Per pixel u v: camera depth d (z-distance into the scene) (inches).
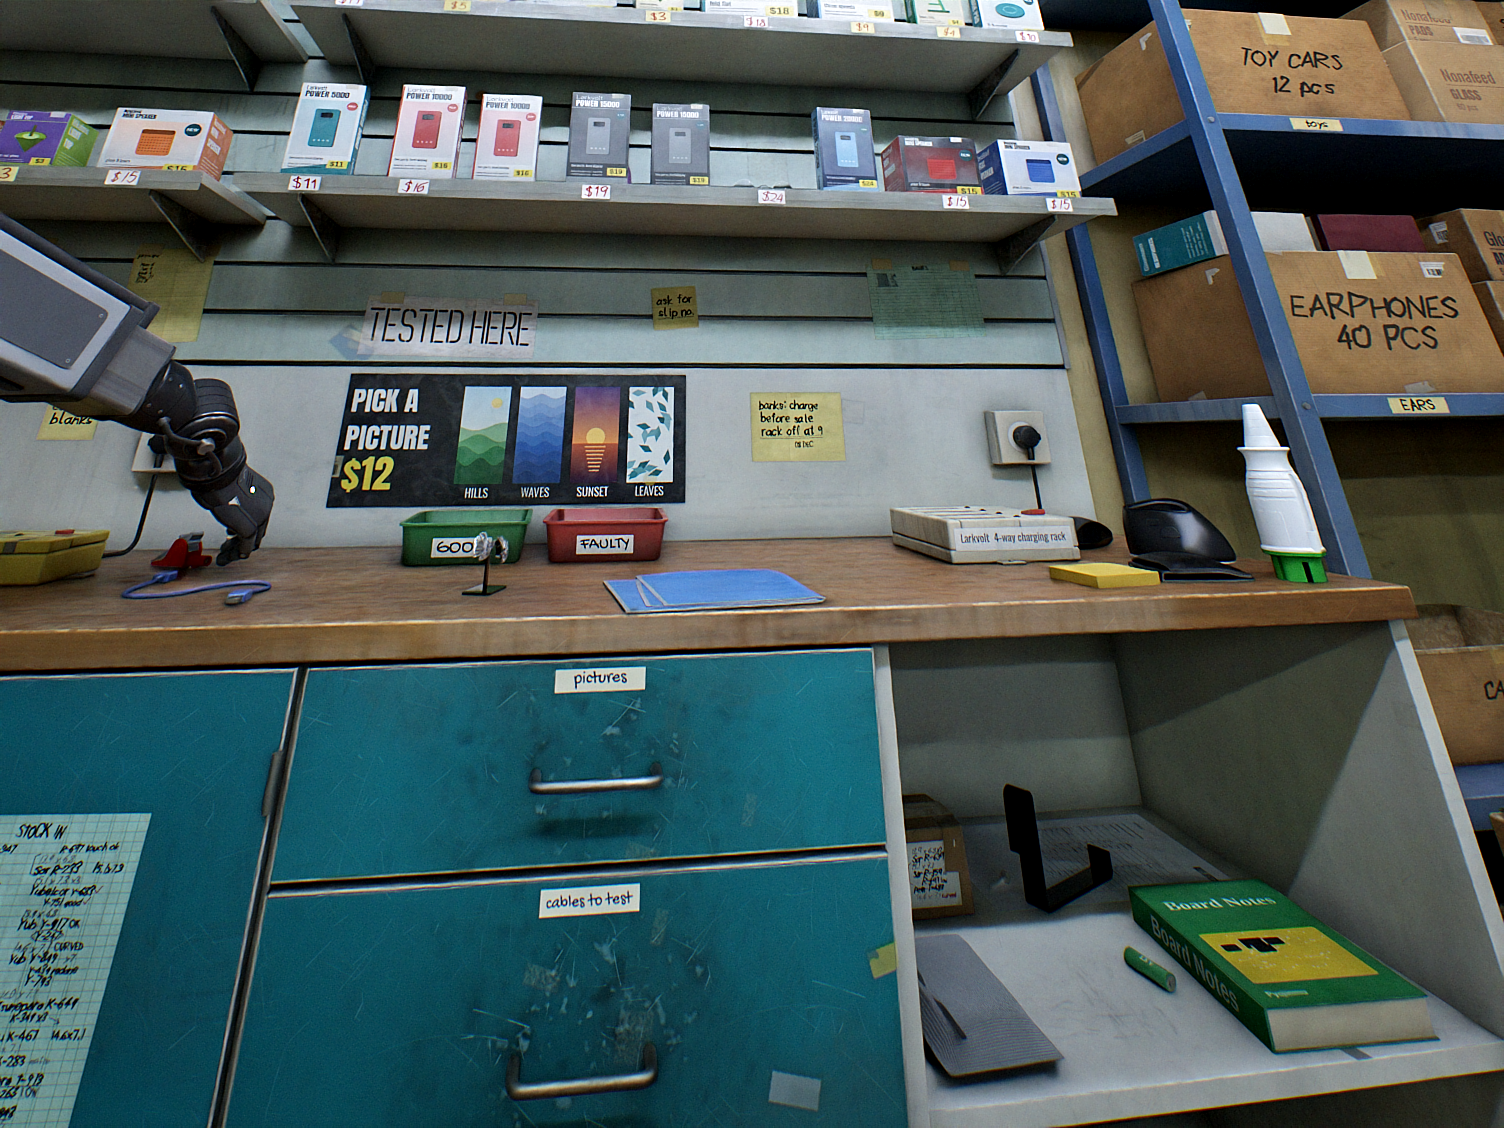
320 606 29.06
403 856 24.03
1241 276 43.10
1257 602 29.99
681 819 25.19
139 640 25.67
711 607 28.17
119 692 25.06
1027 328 55.45
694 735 26.23
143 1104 21.10
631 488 48.02
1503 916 32.56
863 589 31.68
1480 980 26.79
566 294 52.89
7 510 44.02
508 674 26.43
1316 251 46.63
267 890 23.86
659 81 61.24
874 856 25.30
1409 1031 26.15
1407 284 46.20
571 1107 21.97
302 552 42.99
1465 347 44.72
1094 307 56.18
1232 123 46.97
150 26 53.21
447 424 48.51
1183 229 50.67
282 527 45.15
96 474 45.30
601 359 51.22
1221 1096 24.56
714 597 29.44
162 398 31.02
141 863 23.30
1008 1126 23.74
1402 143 49.25
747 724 26.53
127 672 25.42
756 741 26.35
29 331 26.60
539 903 23.88
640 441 49.30
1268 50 52.80
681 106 51.82
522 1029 22.58
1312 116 50.69
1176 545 37.41
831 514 48.73
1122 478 51.71
